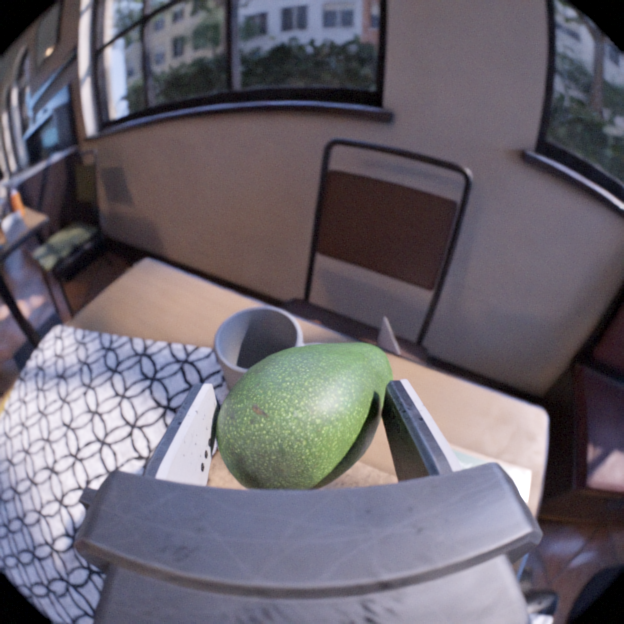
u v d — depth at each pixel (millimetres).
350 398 107
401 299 987
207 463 97
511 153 521
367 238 668
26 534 128
